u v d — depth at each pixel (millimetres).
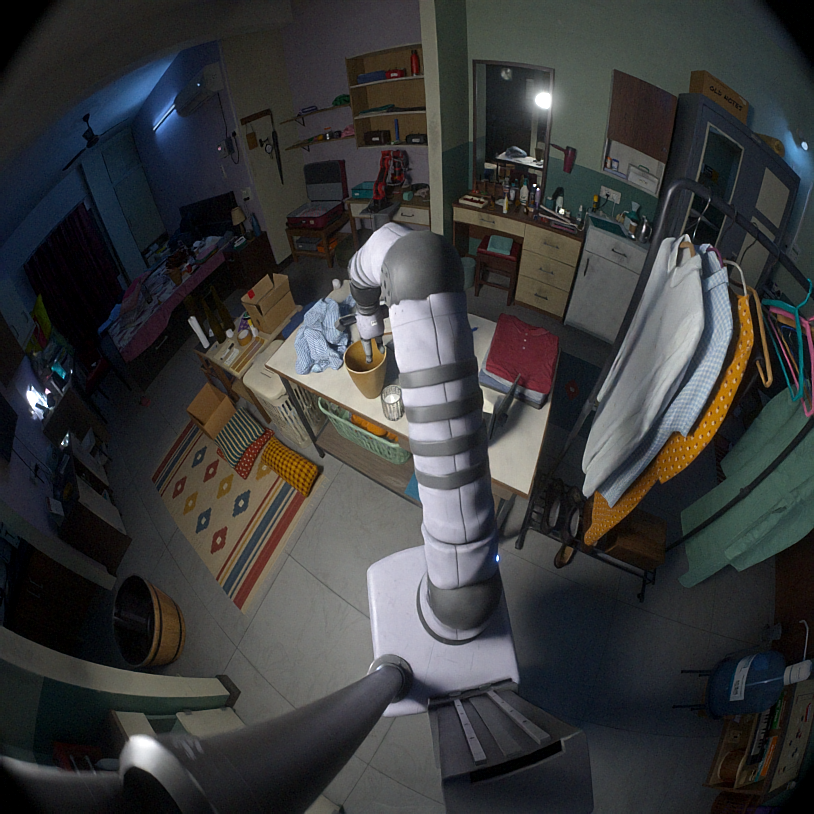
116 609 982
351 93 1846
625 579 1228
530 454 898
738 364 329
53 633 682
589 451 889
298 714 127
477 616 346
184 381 2391
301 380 1154
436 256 276
